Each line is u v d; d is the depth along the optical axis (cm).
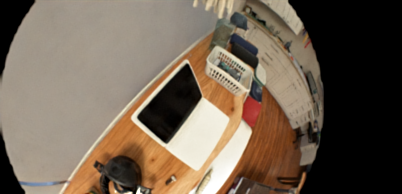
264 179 73.8
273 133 100.3
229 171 40.6
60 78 13.2
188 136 40.1
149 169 36.5
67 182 28.2
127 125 43.4
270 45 72.7
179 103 35.8
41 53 6.7
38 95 9.4
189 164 35.9
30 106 7.9
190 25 38.3
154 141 40.7
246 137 46.5
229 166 41.7
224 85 46.8
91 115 27.4
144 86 44.0
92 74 20.2
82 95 20.9
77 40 12.1
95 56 18.0
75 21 9.0
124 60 26.1
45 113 12.4
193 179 34.1
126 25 18.5
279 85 95.6
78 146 28.0
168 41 35.6
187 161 36.4
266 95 126.5
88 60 17.1
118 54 23.0
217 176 40.5
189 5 27.1
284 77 78.0
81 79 18.3
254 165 88.4
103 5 10.8
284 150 81.8
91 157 37.8
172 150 38.4
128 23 18.5
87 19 10.7
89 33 13.2
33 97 8.3
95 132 33.5
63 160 22.5
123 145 40.2
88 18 10.7
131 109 45.9
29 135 8.1
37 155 10.6
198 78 50.7
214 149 38.1
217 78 50.3
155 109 30.6
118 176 24.6
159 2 18.9
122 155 35.6
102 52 18.8
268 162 84.0
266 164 83.7
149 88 49.4
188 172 35.4
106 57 20.7
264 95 126.6
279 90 100.1
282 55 61.8
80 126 25.2
